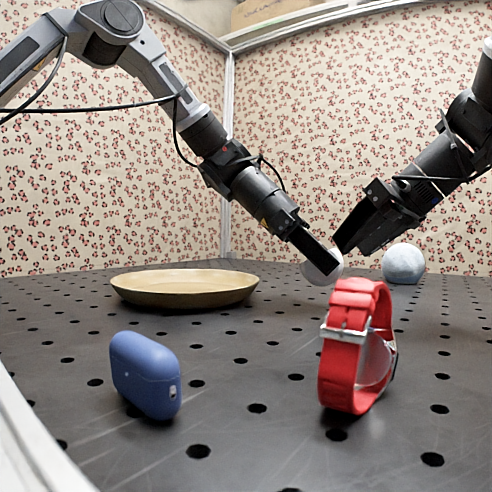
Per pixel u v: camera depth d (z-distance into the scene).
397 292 0.528
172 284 0.559
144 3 0.789
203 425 0.153
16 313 0.327
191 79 1.013
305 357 0.252
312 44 0.959
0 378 0.122
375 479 0.107
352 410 0.148
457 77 0.702
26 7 0.514
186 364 0.234
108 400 0.169
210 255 1.158
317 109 0.969
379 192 0.285
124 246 0.848
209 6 1.419
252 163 0.437
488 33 0.624
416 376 0.203
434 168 0.286
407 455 0.120
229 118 1.158
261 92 1.094
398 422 0.149
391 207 0.293
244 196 0.422
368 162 0.884
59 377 0.189
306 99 0.990
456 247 0.748
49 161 0.647
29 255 0.622
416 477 0.104
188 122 0.386
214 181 0.428
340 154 0.935
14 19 0.499
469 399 0.161
